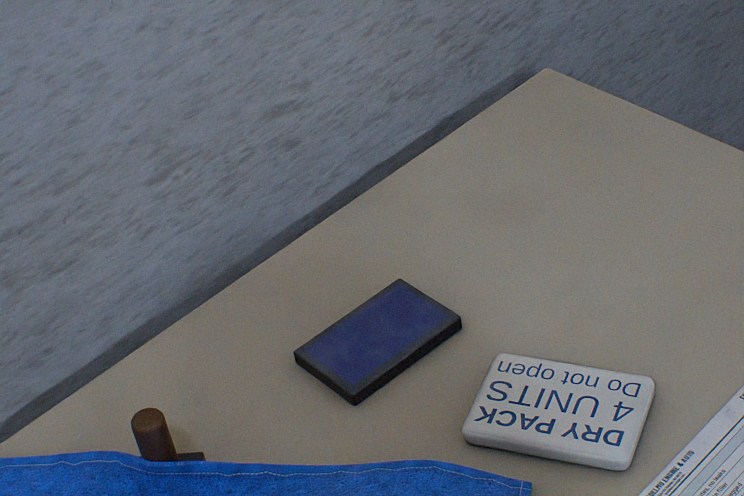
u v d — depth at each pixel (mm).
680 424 925
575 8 1342
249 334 1055
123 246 1085
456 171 1165
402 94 1228
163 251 1115
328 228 1134
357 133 1209
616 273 1044
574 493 896
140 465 930
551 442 909
